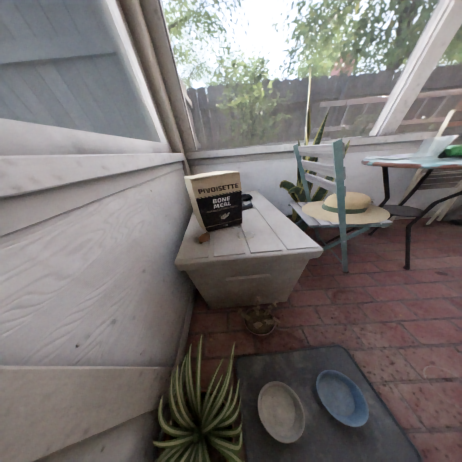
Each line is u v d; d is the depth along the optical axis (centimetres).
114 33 50.7
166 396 39.4
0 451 13.1
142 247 41.0
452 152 53.6
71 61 33.8
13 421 14.0
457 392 44.5
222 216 49.6
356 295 74.8
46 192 20.2
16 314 16.6
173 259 60.5
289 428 40.5
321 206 77.5
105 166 28.1
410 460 35.5
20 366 15.0
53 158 19.6
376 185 114.0
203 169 99.8
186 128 82.5
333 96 77.5
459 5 57.0
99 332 25.9
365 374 49.4
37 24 27.9
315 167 61.2
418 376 48.2
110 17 49.6
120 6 49.5
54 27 31.0
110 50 47.6
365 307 69.2
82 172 23.4
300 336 60.6
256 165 99.2
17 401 14.4
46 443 16.0
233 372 52.3
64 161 20.9
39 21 28.3
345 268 84.9
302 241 43.5
